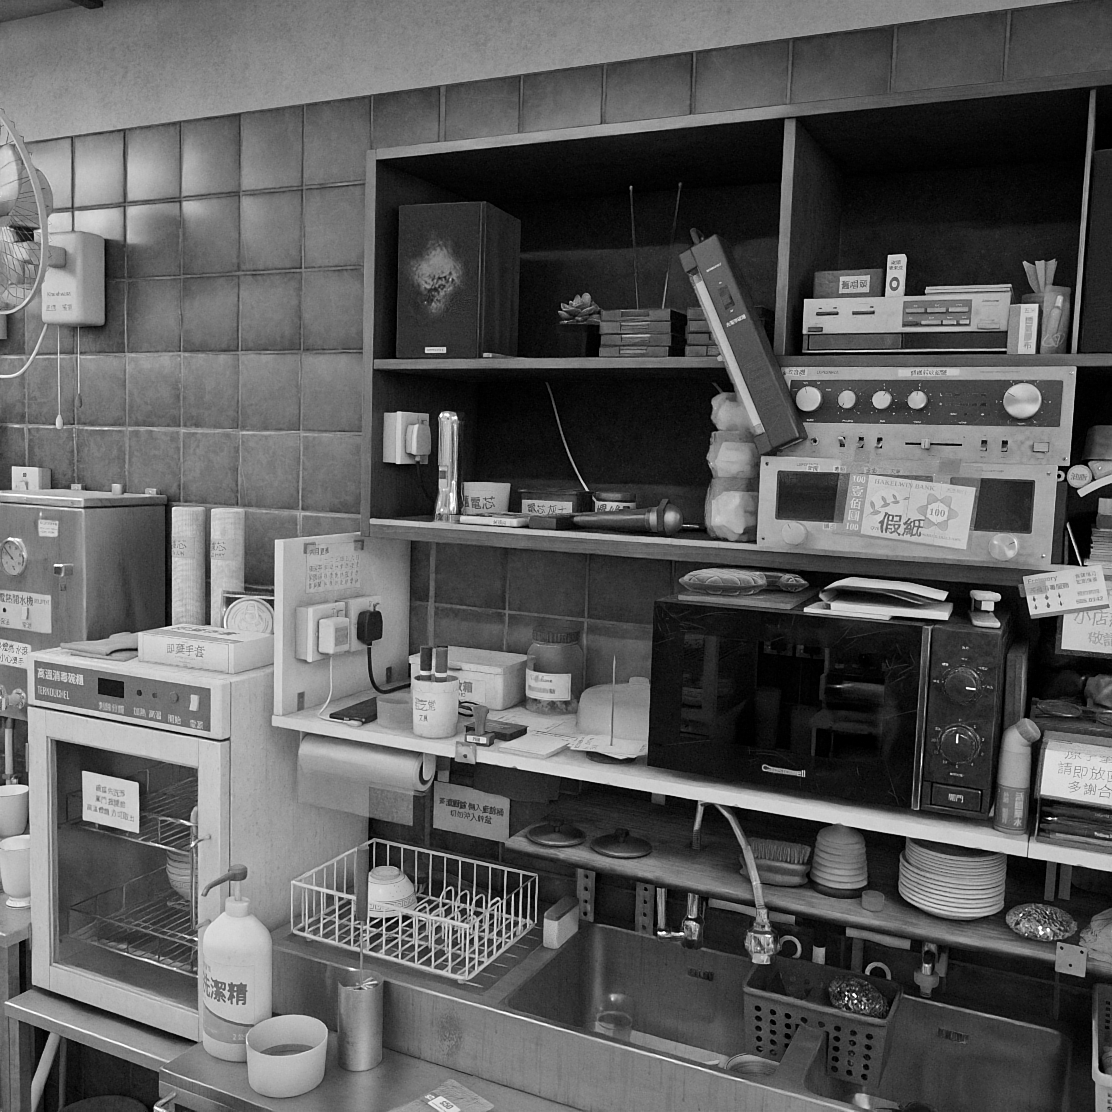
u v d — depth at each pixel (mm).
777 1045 1606
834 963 1764
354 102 2048
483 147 1689
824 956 1740
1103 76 1317
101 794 1860
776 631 1404
